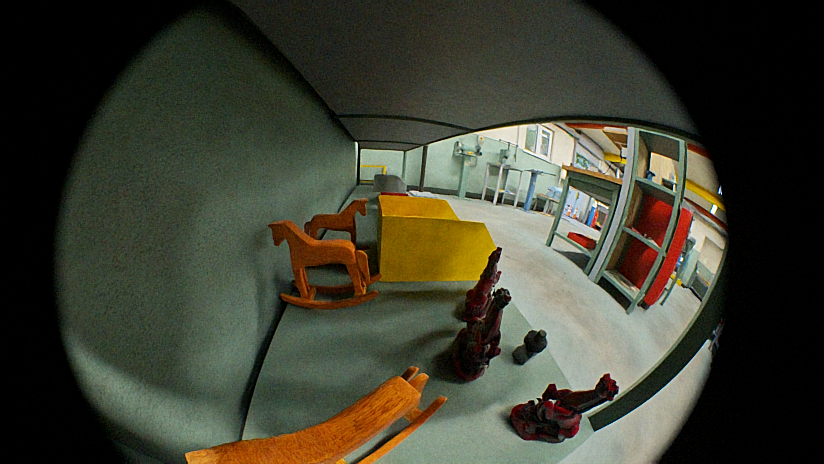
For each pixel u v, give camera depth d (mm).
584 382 336
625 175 511
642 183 401
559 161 3026
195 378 131
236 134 205
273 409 202
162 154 80
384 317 418
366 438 97
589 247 1071
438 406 197
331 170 1020
